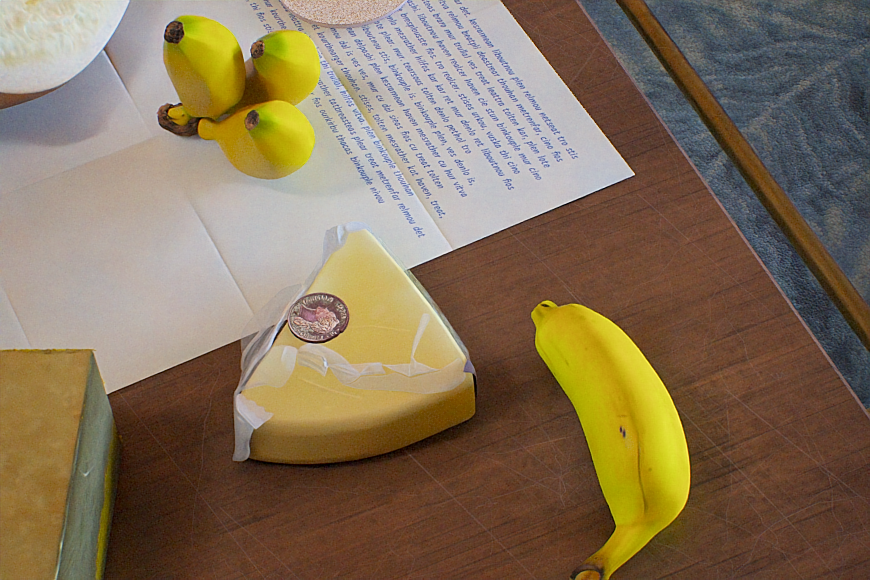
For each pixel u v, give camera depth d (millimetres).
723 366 948
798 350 951
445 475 919
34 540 821
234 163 1028
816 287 2115
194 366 967
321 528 905
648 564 883
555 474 915
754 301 972
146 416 950
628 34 2372
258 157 986
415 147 1049
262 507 914
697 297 975
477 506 907
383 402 903
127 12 1128
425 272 996
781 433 922
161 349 974
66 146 1064
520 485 913
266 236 1016
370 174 1038
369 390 908
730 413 931
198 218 1026
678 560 883
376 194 1029
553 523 899
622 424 870
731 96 2298
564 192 1022
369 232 967
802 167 2223
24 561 815
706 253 992
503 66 1082
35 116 1080
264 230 1019
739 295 975
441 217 1017
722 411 932
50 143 1067
